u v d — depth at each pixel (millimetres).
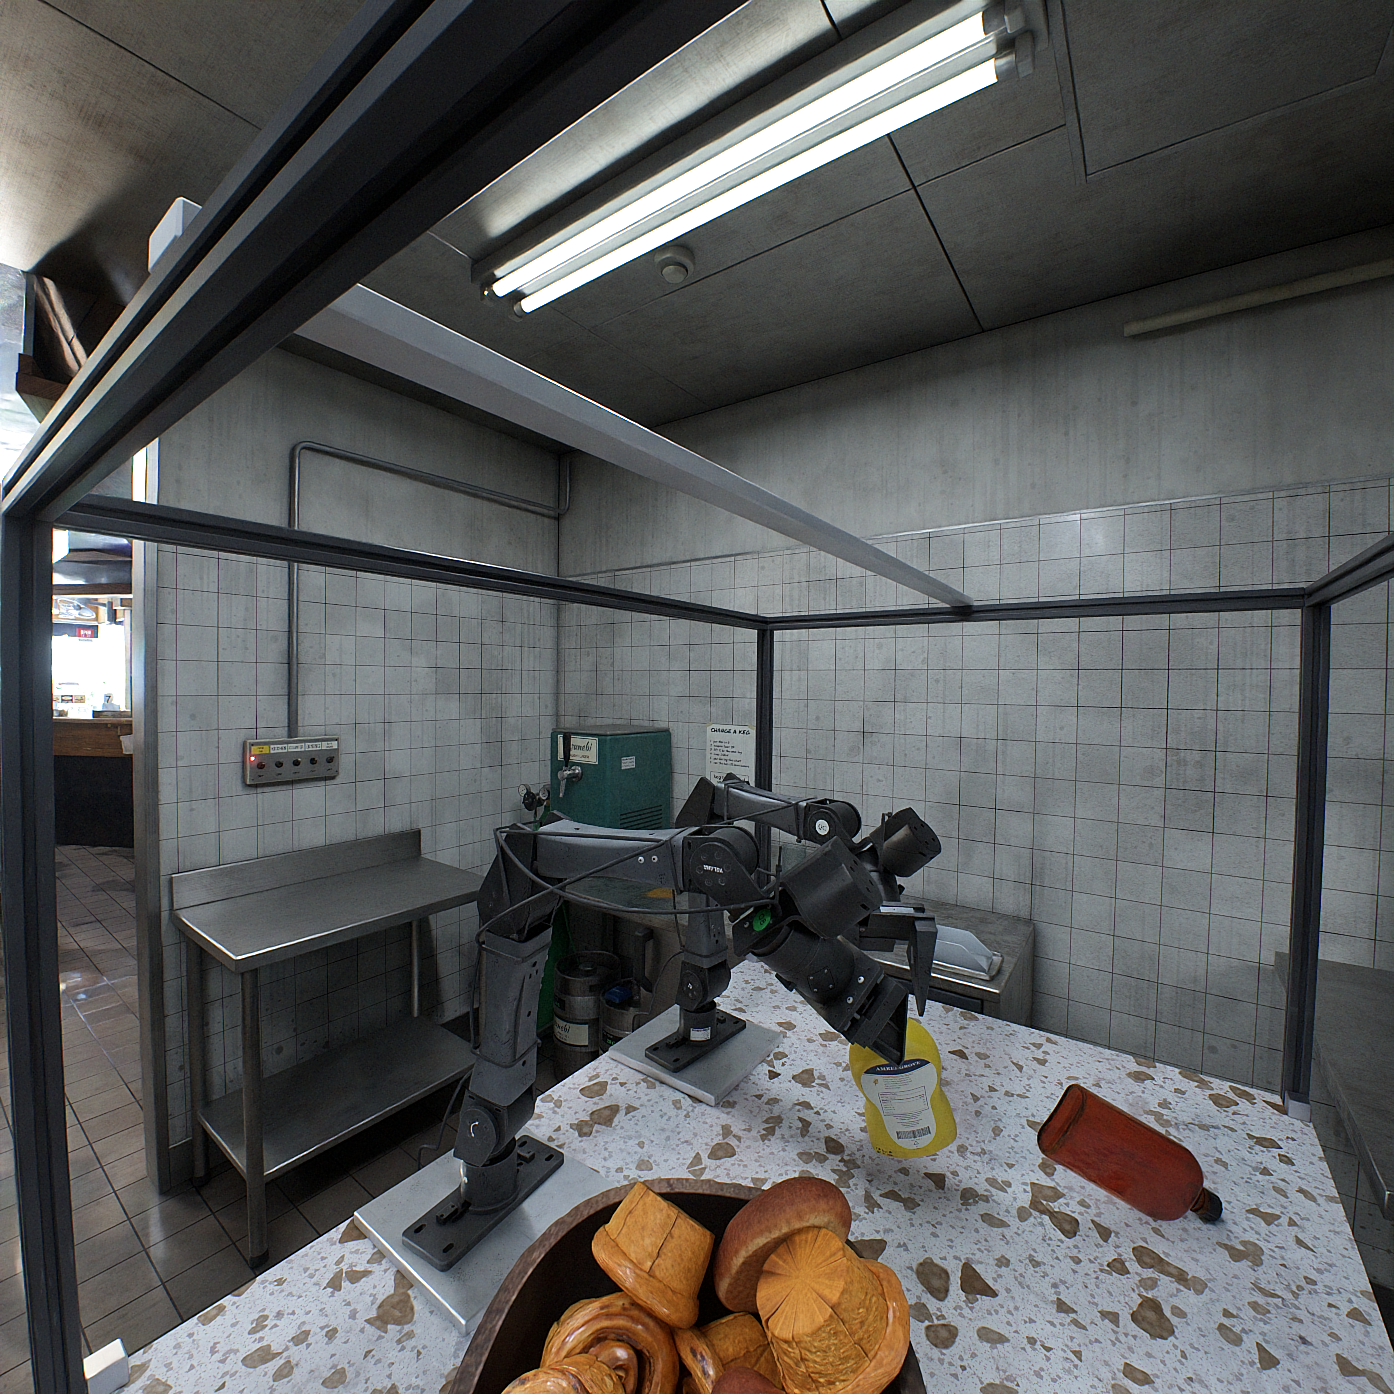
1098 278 1542
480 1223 690
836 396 2071
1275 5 877
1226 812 1491
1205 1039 1513
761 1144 858
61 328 1811
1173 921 1553
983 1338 590
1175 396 1542
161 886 1705
